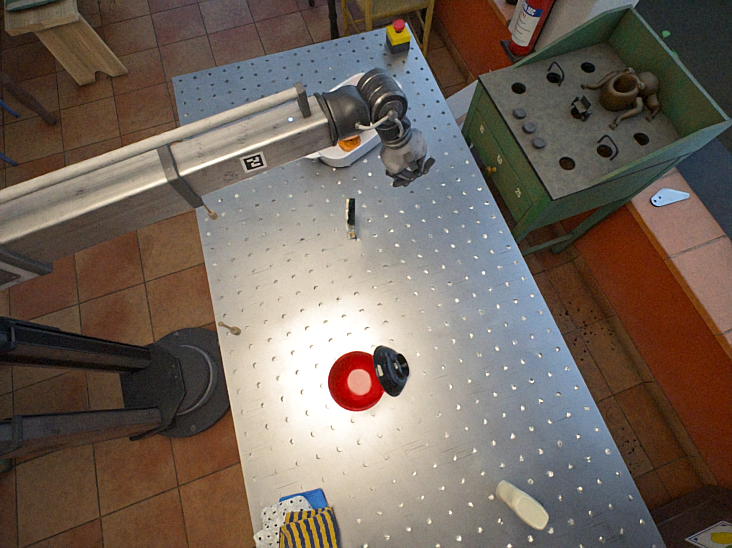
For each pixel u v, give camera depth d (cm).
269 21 232.7
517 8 156.9
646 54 107.1
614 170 101.3
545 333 90.7
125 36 228.1
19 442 83.0
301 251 98.0
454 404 85.2
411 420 84.0
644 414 154.8
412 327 91.2
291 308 92.8
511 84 111.7
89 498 144.1
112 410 117.2
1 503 143.5
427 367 87.9
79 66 204.9
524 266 96.7
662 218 130.0
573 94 110.4
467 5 190.7
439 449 82.0
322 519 73.1
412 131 65.6
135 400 141.5
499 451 81.8
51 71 218.4
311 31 229.9
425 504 78.4
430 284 95.0
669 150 95.0
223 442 150.9
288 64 120.4
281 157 54.2
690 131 102.6
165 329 166.6
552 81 126.0
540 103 109.2
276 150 52.4
